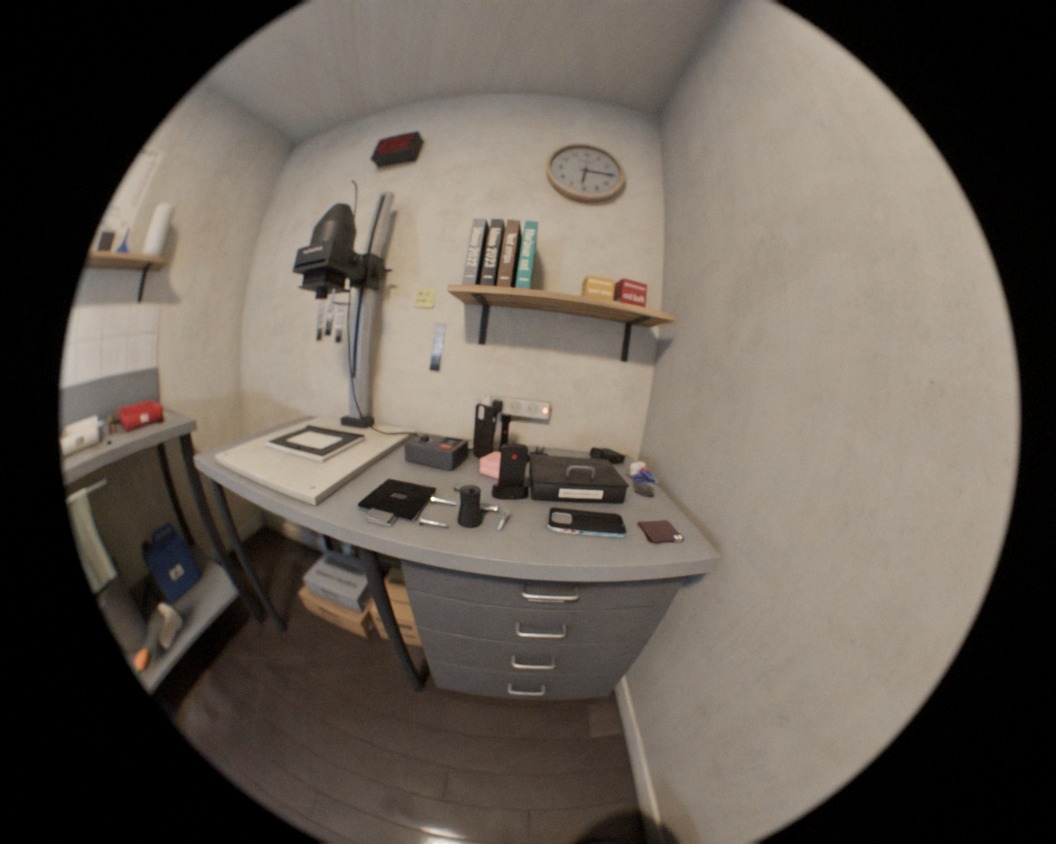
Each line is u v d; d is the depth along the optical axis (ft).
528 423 3.201
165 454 1.234
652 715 1.357
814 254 0.788
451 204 2.619
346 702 1.331
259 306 2.723
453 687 1.855
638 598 1.539
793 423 1.069
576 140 2.411
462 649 1.656
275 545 3.201
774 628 0.798
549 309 2.825
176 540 0.965
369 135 2.190
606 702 1.975
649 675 1.731
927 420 0.265
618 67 1.392
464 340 2.992
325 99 1.238
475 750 1.253
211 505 2.198
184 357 1.604
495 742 1.395
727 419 1.688
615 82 1.706
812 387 0.939
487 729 1.550
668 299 2.724
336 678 1.579
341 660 1.860
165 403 1.305
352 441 2.224
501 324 2.964
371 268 2.377
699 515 1.851
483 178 2.547
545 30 0.851
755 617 0.969
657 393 2.943
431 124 2.249
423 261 2.774
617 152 2.452
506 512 1.666
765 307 1.276
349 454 2.034
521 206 2.656
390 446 2.416
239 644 1.125
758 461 1.323
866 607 0.339
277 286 2.686
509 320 2.956
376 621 2.376
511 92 2.116
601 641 1.644
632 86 1.713
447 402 3.135
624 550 1.435
